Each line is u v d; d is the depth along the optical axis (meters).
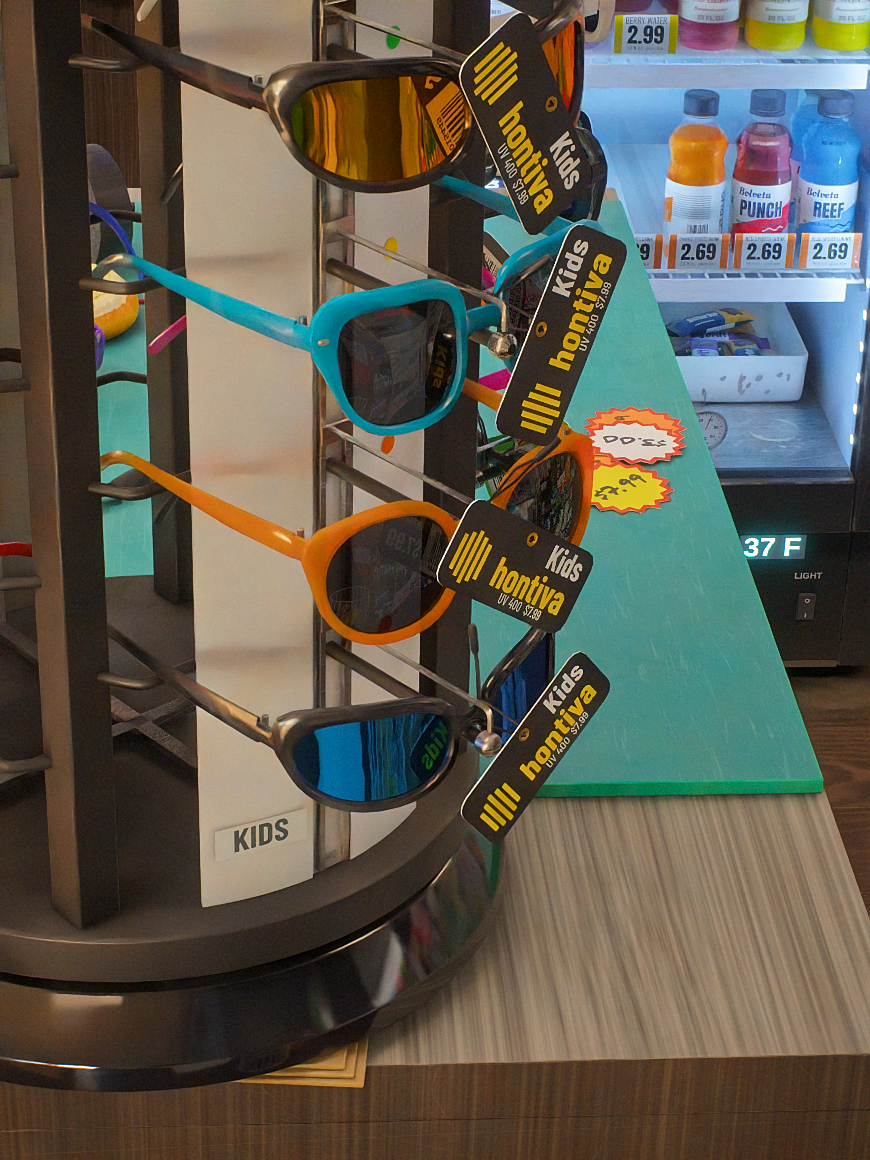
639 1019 1.137
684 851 1.249
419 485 1.064
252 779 1.054
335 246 0.972
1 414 1.234
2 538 1.263
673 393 1.686
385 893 1.102
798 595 3.415
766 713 1.345
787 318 3.643
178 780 1.156
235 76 0.862
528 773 0.995
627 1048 1.120
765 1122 1.134
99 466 0.974
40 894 1.080
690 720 1.338
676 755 1.308
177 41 1.163
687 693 1.361
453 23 1.010
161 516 1.241
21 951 1.060
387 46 0.953
